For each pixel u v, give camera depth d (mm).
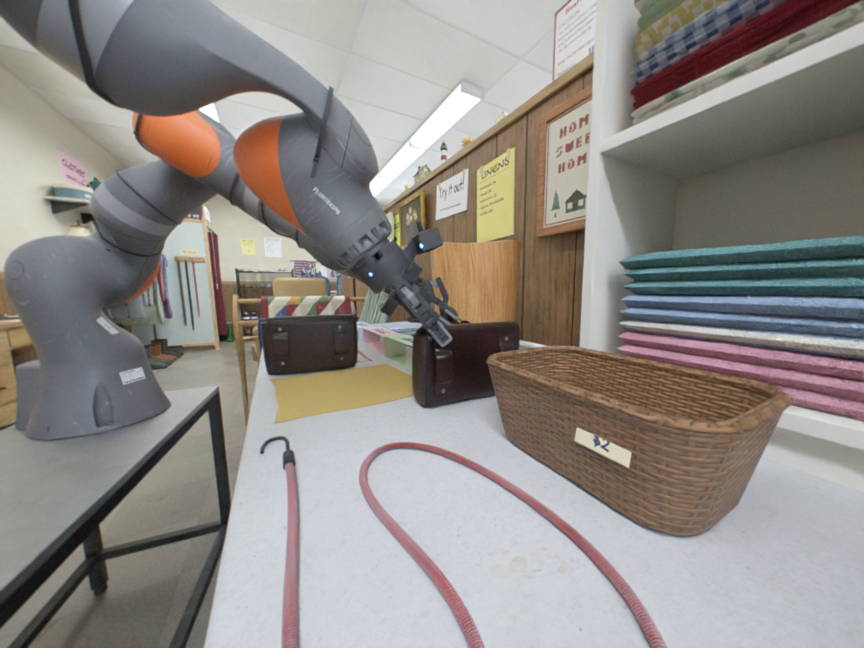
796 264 327
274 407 509
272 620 182
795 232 471
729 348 380
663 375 359
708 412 319
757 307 353
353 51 2385
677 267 424
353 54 2417
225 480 1048
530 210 971
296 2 1974
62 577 1010
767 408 227
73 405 679
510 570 214
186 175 696
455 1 1972
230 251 5567
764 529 249
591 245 503
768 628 177
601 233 503
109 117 3283
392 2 1977
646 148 464
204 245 4599
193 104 308
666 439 214
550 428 313
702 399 325
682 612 186
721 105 355
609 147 466
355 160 367
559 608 188
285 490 300
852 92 332
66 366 679
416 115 3272
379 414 479
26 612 901
